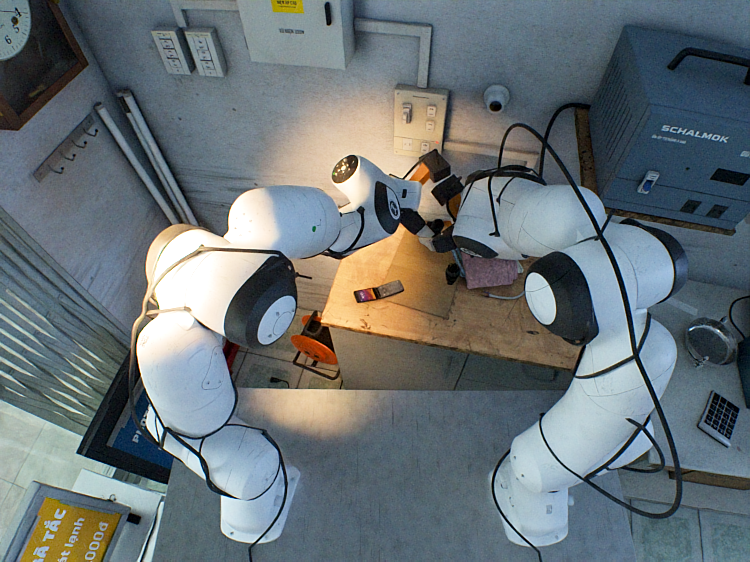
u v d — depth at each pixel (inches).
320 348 71.33
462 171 47.49
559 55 34.51
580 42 33.20
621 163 27.15
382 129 45.09
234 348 76.14
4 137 35.99
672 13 29.57
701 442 39.70
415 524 36.12
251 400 42.48
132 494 47.37
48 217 42.67
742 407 41.51
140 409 48.63
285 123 47.12
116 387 45.13
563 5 31.20
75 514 38.53
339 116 44.84
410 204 35.76
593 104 35.16
